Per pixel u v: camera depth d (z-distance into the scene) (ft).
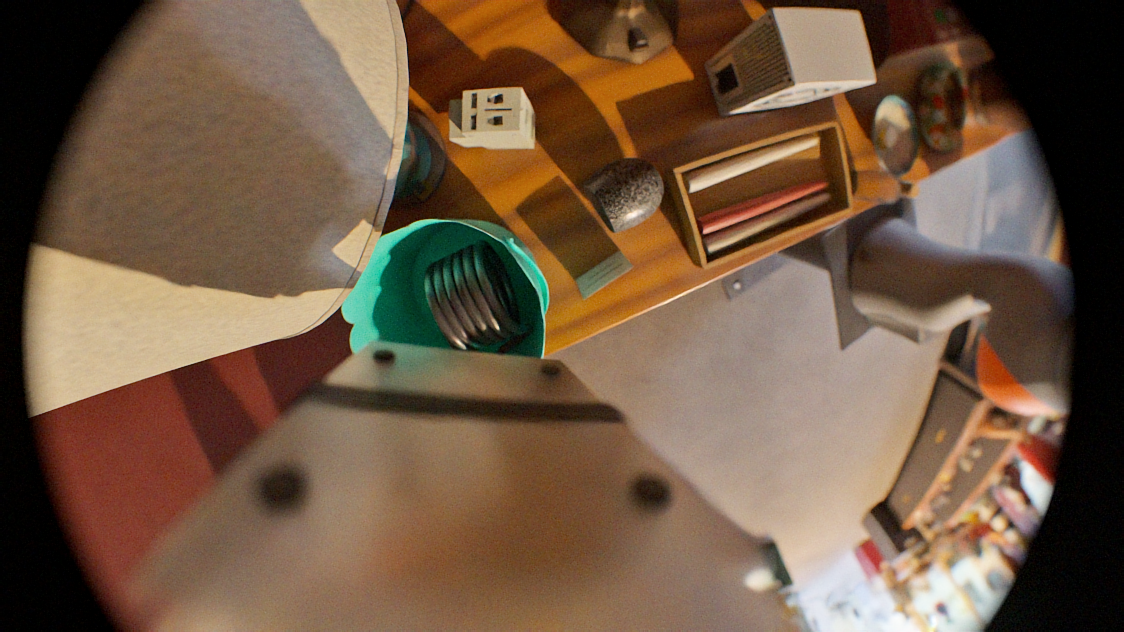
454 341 0.864
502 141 0.790
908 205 1.232
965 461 3.262
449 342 1.071
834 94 0.687
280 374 1.579
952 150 0.630
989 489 2.792
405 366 0.221
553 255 1.078
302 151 0.208
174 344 0.180
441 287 0.813
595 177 0.811
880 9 0.380
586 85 0.802
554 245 1.061
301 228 0.255
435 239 1.052
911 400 4.450
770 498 5.862
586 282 1.062
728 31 0.654
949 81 0.460
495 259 1.025
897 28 0.399
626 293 1.132
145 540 0.486
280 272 0.263
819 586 12.032
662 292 1.123
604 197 0.792
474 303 0.812
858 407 4.512
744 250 0.932
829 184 0.844
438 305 0.820
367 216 0.340
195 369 1.034
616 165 0.784
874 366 4.042
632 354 4.091
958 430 3.357
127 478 0.524
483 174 0.953
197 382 1.026
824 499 6.138
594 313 1.175
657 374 4.228
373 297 0.893
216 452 1.001
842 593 15.987
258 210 0.196
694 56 0.719
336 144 0.240
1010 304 0.491
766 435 4.807
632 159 0.782
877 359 3.969
